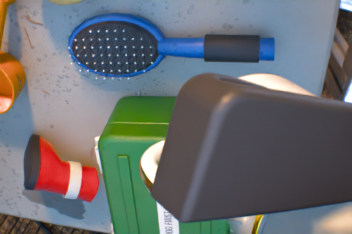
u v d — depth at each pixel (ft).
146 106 1.511
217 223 1.478
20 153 1.820
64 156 1.793
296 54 1.444
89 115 1.673
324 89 4.093
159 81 1.562
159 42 1.429
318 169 0.234
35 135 1.694
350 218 0.683
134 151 1.364
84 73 1.583
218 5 1.395
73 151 1.773
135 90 1.592
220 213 0.202
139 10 1.437
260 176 0.208
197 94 0.193
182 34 1.462
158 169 0.212
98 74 1.528
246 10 1.391
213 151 0.185
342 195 0.262
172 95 1.584
